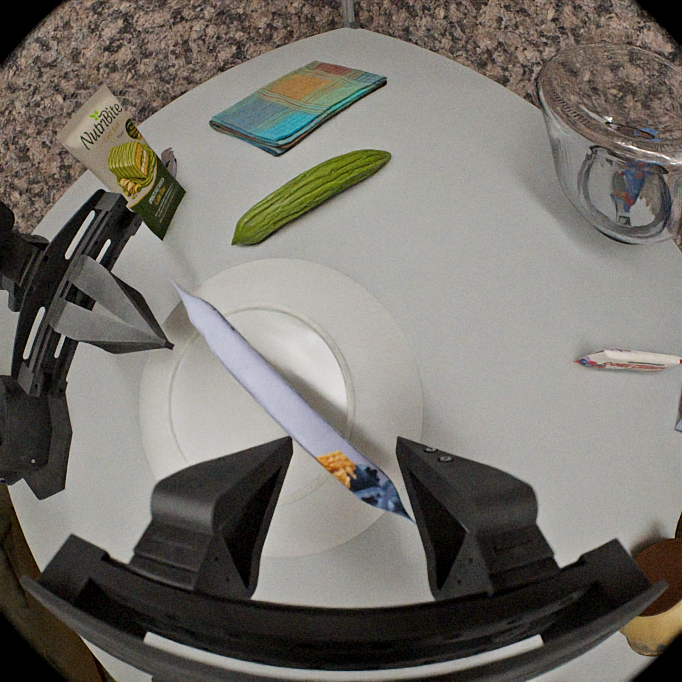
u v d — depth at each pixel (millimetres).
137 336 136
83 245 139
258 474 92
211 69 405
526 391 227
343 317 237
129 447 241
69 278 133
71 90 235
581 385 222
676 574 87
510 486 67
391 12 358
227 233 293
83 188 374
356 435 211
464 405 230
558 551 183
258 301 245
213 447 216
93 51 204
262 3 316
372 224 280
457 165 295
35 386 120
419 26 353
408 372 231
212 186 317
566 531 188
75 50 175
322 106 322
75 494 229
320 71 358
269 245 283
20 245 106
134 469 235
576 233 263
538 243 262
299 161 313
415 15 333
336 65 358
